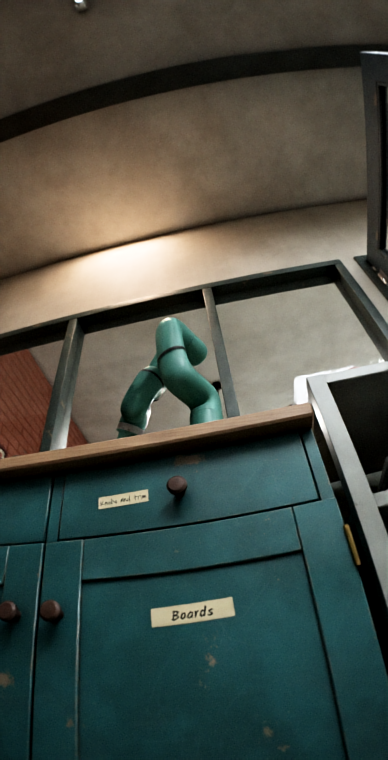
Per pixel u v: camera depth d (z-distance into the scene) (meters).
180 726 0.374
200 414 0.920
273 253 2.057
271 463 0.622
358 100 1.918
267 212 2.442
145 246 2.420
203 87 1.858
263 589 0.478
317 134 2.076
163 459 0.670
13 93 1.756
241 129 2.046
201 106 1.937
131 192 2.279
